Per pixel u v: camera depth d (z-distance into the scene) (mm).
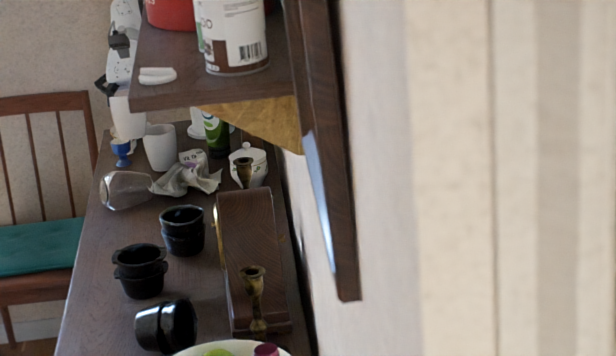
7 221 3489
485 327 587
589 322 565
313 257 1698
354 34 742
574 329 568
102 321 2042
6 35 3253
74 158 3429
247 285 1809
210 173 2654
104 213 2489
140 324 1890
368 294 867
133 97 1347
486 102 535
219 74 1395
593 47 505
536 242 562
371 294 842
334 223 902
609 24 502
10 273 3077
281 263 1986
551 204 548
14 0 3215
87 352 1946
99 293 2143
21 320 3634
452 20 517
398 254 648
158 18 1620
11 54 3277
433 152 543
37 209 3484
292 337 1937
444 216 558
